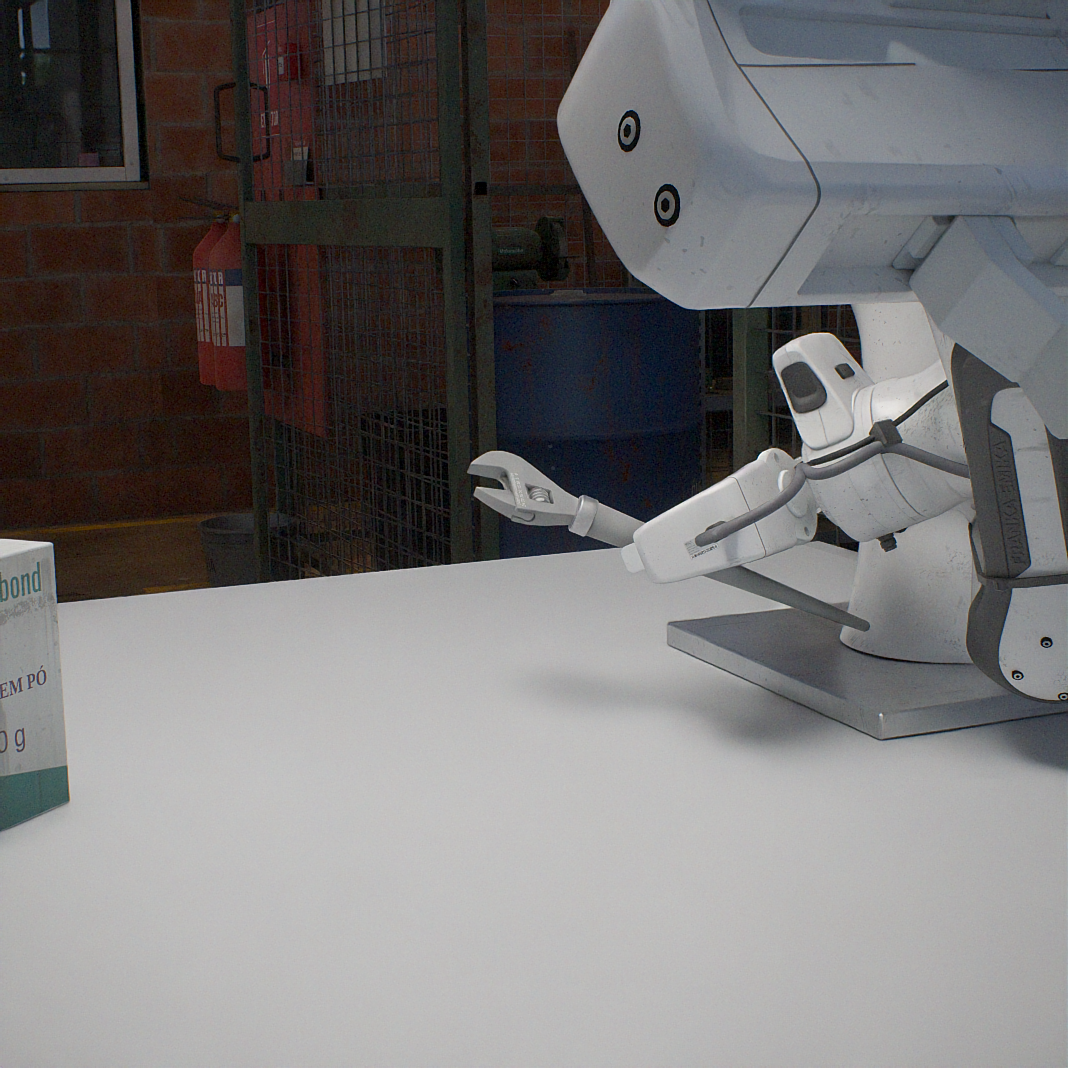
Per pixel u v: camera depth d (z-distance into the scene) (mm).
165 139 6666
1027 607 1071
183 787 1116
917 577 1300
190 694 1328
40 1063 760
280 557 4762
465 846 1004
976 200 395
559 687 1324
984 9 440
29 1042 779
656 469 4164
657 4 381
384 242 4057
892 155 387
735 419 2853
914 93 407
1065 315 393
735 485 1129
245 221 4686
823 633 1389
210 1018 799
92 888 954
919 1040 763
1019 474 1028
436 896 933
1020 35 447
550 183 7222
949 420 1101
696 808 1058
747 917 897
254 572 5051
